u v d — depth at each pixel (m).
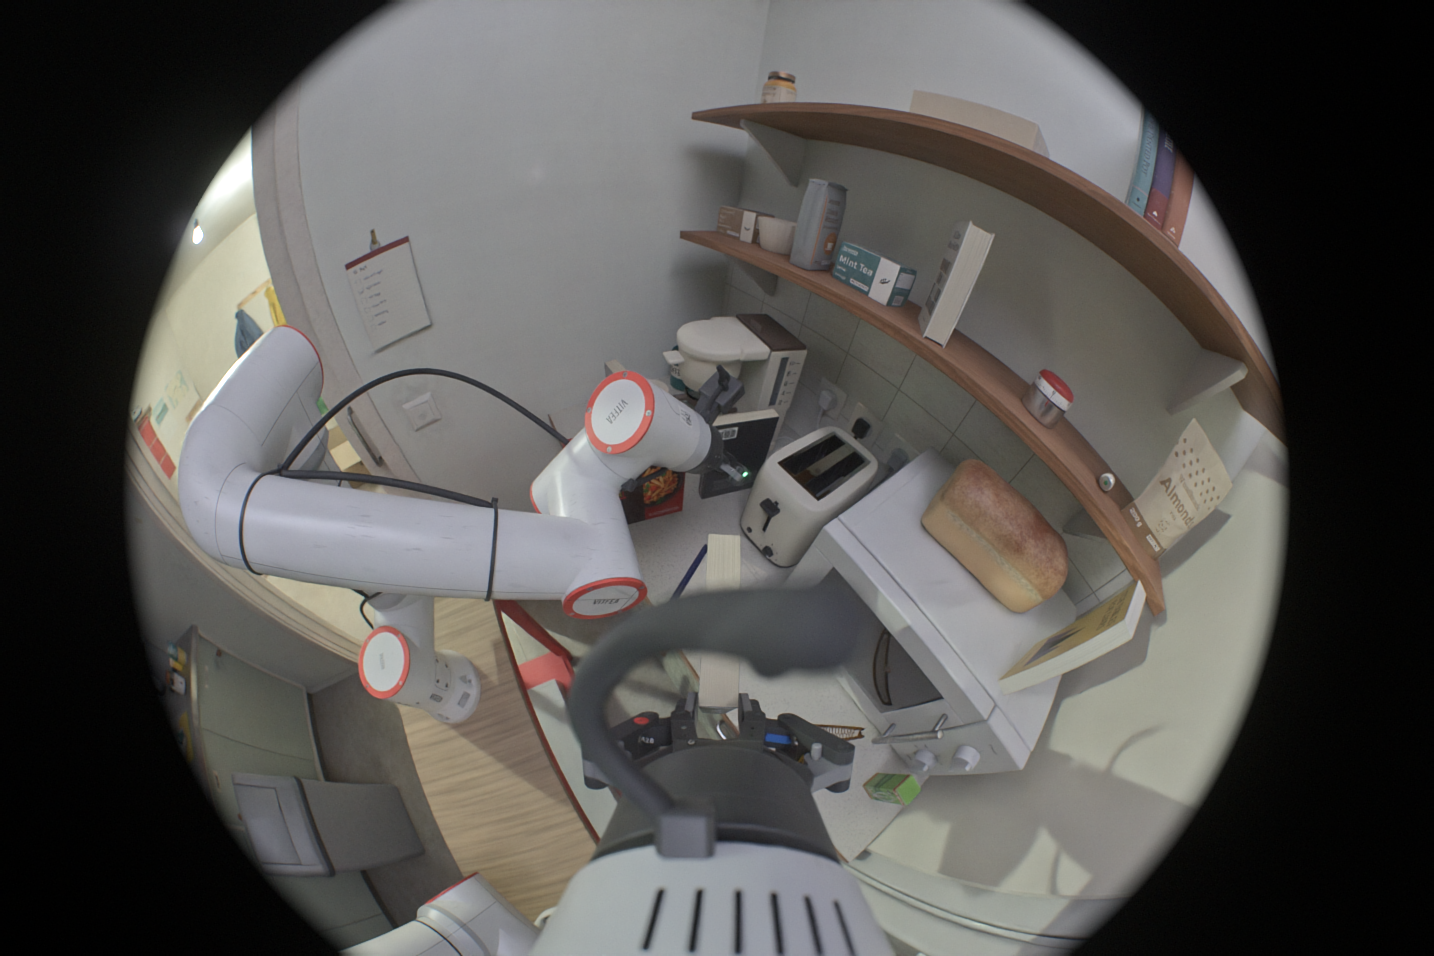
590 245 0.633
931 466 0.530
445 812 0.319
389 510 0.172
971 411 0.506
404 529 0.175
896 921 0.149
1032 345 0.357
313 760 0.498
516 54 0.187
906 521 0.443
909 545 0.416
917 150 0.285
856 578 0.404
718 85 0.418
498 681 0.514
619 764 0.051
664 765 0.089
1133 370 0.206
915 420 0.623
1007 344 0.397
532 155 0.398
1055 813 0.122
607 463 0.319
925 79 0.199
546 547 0.248
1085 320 0.254
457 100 0.211
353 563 0.145
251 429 0.096
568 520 0.281
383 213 0.294
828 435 0.666
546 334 0.737
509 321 0.652
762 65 0.382
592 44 0.235
